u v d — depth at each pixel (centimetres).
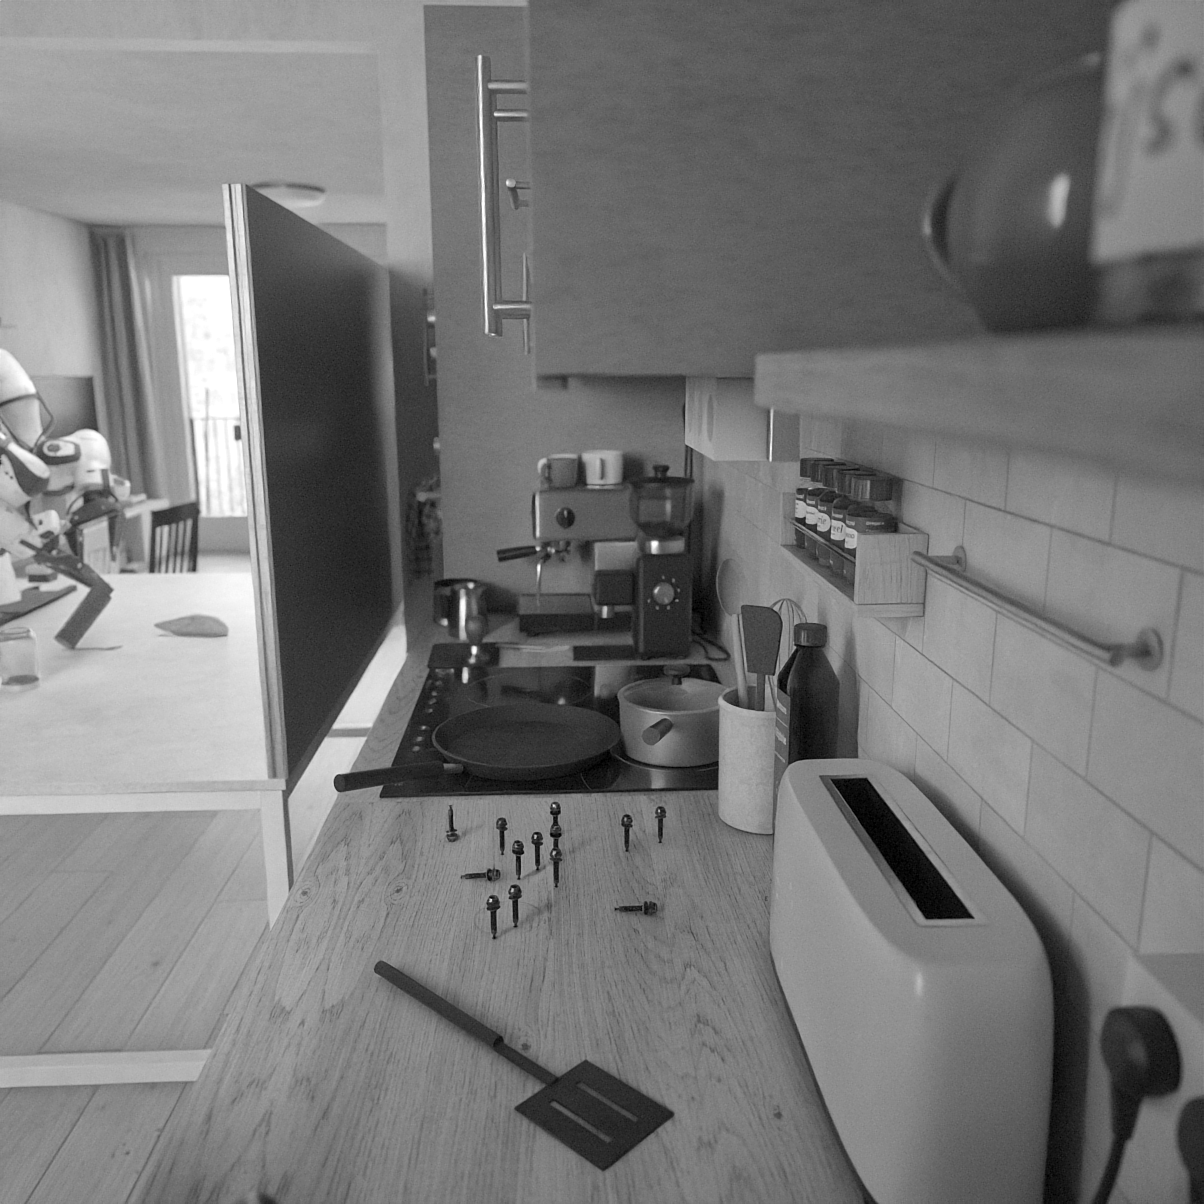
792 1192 70.3
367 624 259.1
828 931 75.6
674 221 52.2
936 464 91.7
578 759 138.6
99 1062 193.4
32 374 690.1
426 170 273.5
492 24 210.2
